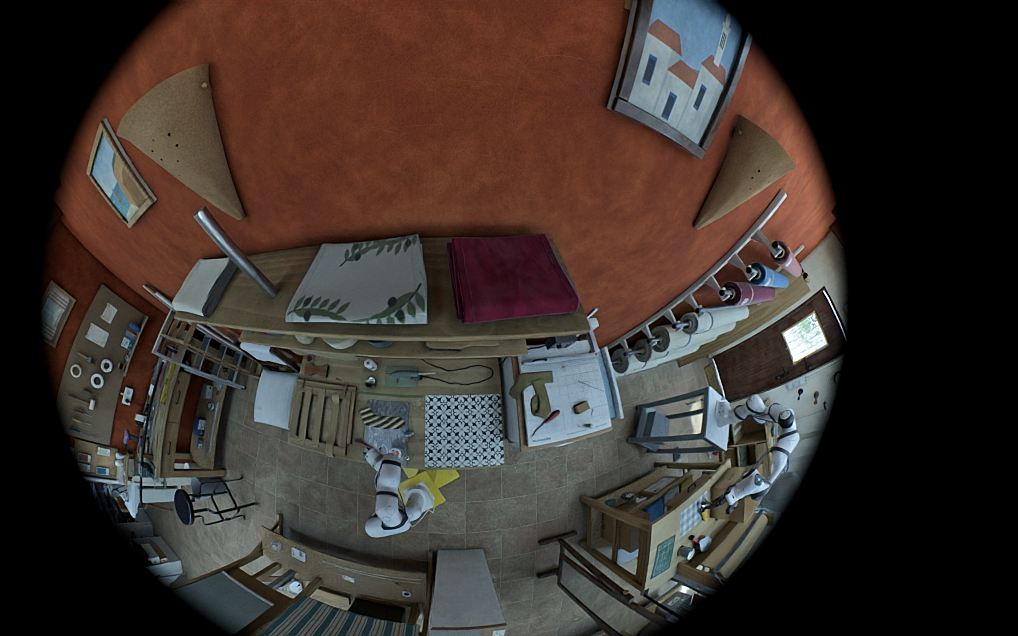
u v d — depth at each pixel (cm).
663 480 75.1
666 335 81.0
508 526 97.2
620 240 43.4
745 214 21.1
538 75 17.4
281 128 21.8
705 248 38.9
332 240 45.9
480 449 91.5
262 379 113.7
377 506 44.2
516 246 39.6
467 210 40.0
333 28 10.7
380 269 38.5
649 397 142.7
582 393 84.8
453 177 33.7
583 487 107.6
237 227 37.8
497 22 11.5
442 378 115.3
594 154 26.5
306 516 93.8
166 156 10.7
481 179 33.9
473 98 21.7
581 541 75.1
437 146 28.7
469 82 19.6
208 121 13.7
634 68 10.6
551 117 22.7
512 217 41.0
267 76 13.5
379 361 121.3
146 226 25.2
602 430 74.5
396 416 102.4
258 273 32.3
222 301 37.3
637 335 116.8
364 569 58.7
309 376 113.8
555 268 35.8
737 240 30.5
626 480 100.7
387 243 42.3
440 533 96.8
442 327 33.4
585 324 32.7
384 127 25.4
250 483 99.4
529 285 33.8
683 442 102.0
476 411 103.7
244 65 10.2
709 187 22.0
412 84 19.8
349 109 22.0
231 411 139.3
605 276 57.3
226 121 16.6
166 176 18.0
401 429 98.3
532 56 15.1
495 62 16.7
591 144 25.0
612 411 89.8
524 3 8.4
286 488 106.3
